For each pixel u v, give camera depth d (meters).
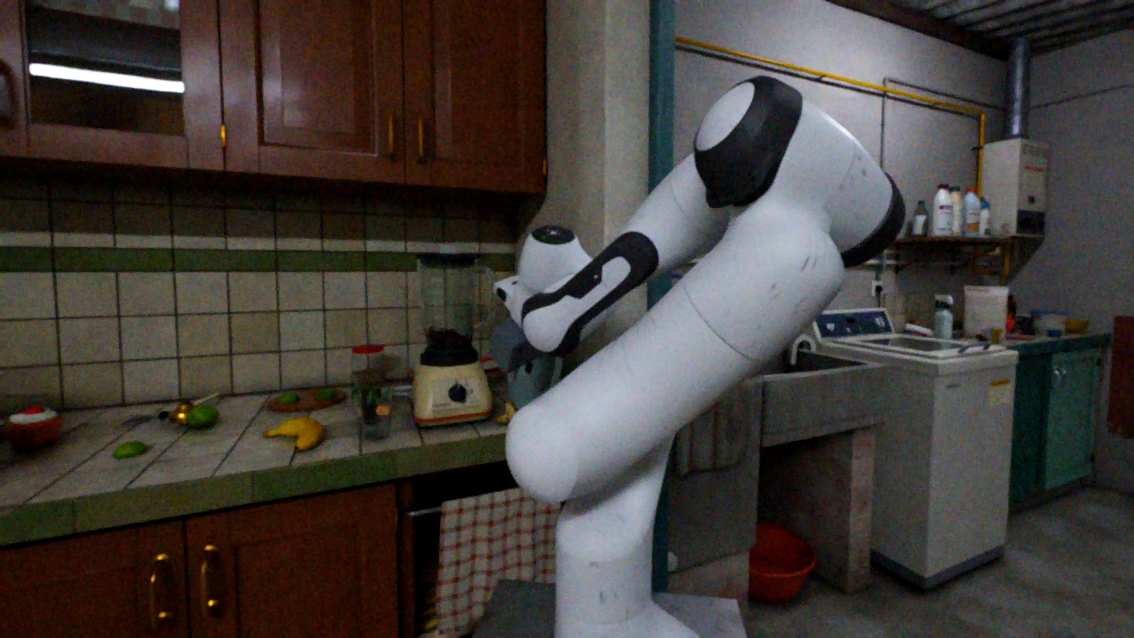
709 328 0.402
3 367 1.084
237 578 0.816
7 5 0.832
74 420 1.060
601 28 0.980
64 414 1.102
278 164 1.011
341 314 1.365
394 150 1.103
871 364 1.792
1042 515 2.401
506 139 1.213
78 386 1.138
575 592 0.506
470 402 1.027
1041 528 2.281
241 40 0.972
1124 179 2.620
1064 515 2.401
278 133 1.011
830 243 0.384
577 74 1.093
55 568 0.714
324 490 0.839
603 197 0.989
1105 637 1.607
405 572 0.947
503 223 1.547
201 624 0.794
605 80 0.971
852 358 1.910
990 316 2.395
